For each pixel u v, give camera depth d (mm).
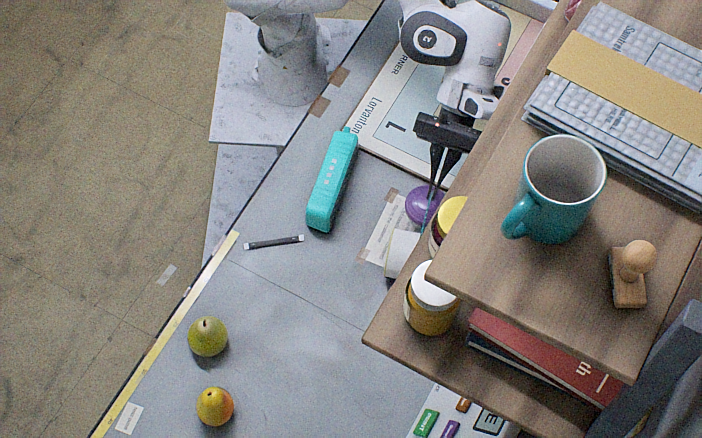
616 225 1110
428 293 1284
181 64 3171
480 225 1109
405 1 1876
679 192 1112
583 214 1043
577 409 1330
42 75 3150
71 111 3097
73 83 3139
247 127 2310
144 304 2836
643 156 1111
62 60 3173
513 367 1351
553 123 1133
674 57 1165
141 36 3213
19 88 3130
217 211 2944
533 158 1064
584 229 1107
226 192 2970
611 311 1068
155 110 3100
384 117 2081
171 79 3147
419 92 2107
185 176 3006
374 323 1378
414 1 1874
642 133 1123
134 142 3053
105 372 2755
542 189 1120
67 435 2684
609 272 1086
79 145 3048
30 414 2707
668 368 994
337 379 1861
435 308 1285
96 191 2984
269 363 1873
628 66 1159
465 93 1776
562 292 1076
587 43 1172
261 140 2296
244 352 1882
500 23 1759
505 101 1527
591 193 1073
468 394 1337
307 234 1983
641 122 1129
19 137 3058
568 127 1130
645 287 1079
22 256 2896
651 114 1132
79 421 2699
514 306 1069
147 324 2812
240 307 1919
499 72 2128
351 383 1858
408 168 2032
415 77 2122
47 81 3141
